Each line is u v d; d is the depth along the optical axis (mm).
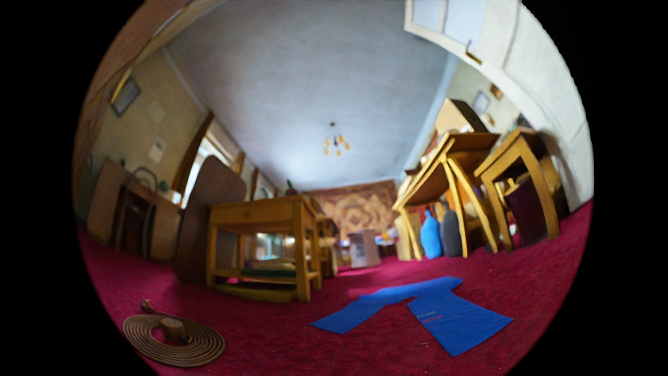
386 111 3406
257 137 3694
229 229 911
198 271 644
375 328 257
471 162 1083
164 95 1266
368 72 2495
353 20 1567
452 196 2565
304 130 3743
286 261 908
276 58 2052
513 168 522
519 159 457
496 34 212
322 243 1687
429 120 3529
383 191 6211
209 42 1353
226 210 811
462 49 529
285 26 1556
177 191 1555
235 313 335
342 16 1500
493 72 395
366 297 511
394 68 2393
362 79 2635
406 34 1715
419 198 1775
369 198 6132
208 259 674
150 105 1028
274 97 2780
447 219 984
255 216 778
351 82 2690
